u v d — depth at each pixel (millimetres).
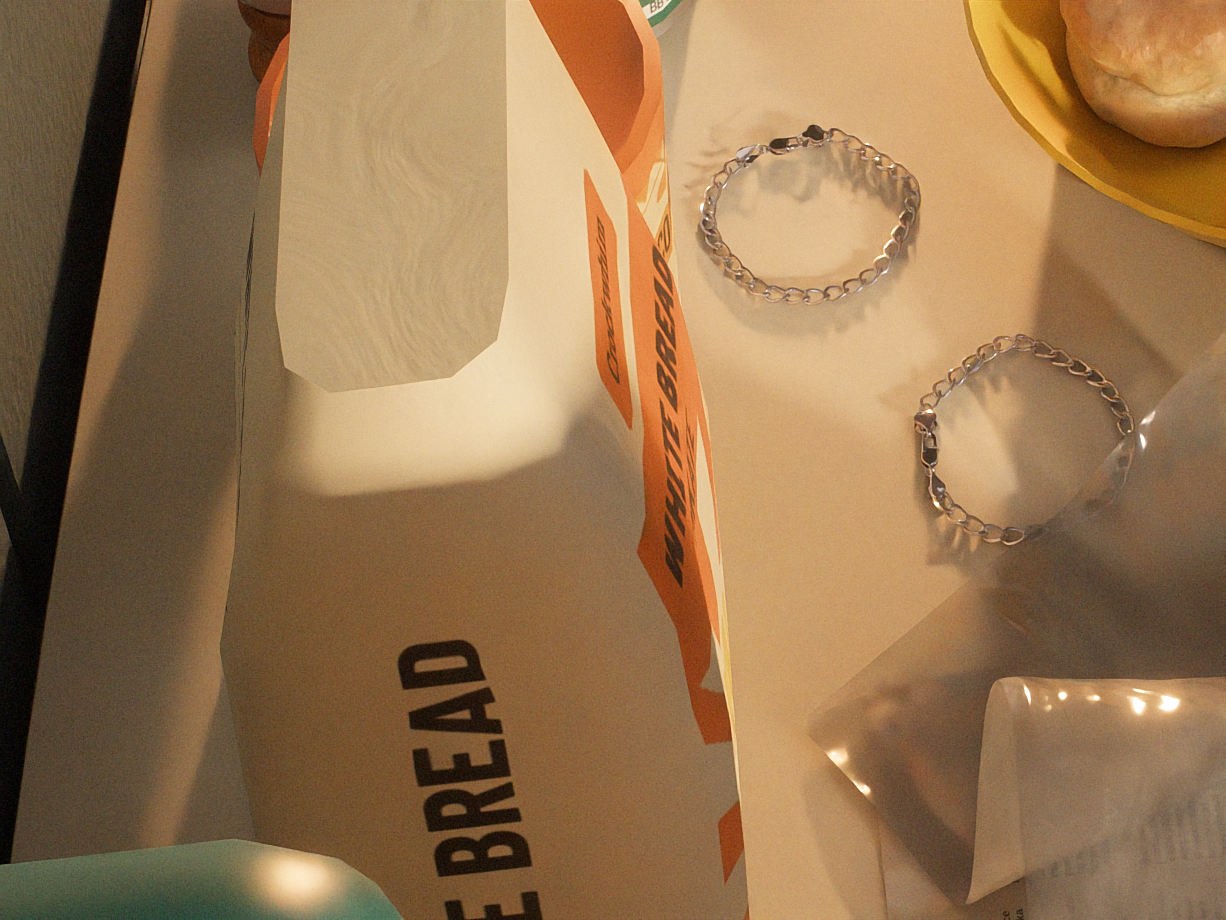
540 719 608
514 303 557
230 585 599
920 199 905
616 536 589
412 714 602
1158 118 901
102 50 981
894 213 904
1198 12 881
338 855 632
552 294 581
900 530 836
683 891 661
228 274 895
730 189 911
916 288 887
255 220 632
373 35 593
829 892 771
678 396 649
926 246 897
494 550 573
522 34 608
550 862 640
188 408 865
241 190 915
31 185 894
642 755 626
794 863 776
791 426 858
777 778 791
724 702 646
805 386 866
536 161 594
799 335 877
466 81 585
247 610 590
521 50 604
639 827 639
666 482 622
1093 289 886
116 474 851
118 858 263
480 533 570
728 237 900
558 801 627
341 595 576
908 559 831
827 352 874
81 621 822
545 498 572
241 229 905
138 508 844
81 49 954
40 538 894
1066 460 850
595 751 618
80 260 949
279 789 621
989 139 922
